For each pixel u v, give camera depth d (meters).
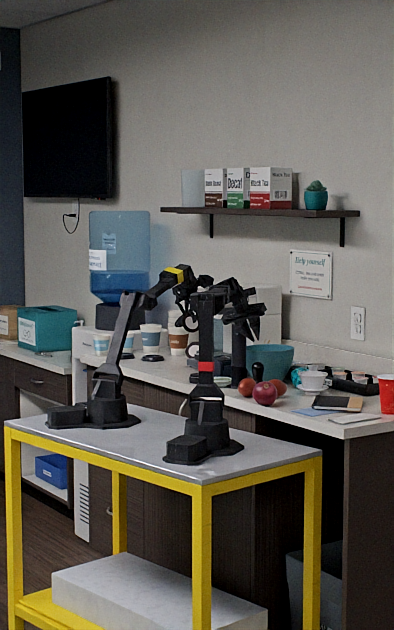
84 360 4.236
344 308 3.734
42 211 5.740
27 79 5.789
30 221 5.878
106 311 4.534
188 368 3.941
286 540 3.461
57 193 5.404
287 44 3.902
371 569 3.072
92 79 5.016
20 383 5.245
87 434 3.237
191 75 4.445
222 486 2.785
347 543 3.009
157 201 4.739
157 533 3.897
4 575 4.316
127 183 4.952
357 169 3.631
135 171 4.883
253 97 4.096
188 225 4.540
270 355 3.550
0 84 5.794
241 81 4.154
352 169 3.652
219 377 3.631
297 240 3.928
